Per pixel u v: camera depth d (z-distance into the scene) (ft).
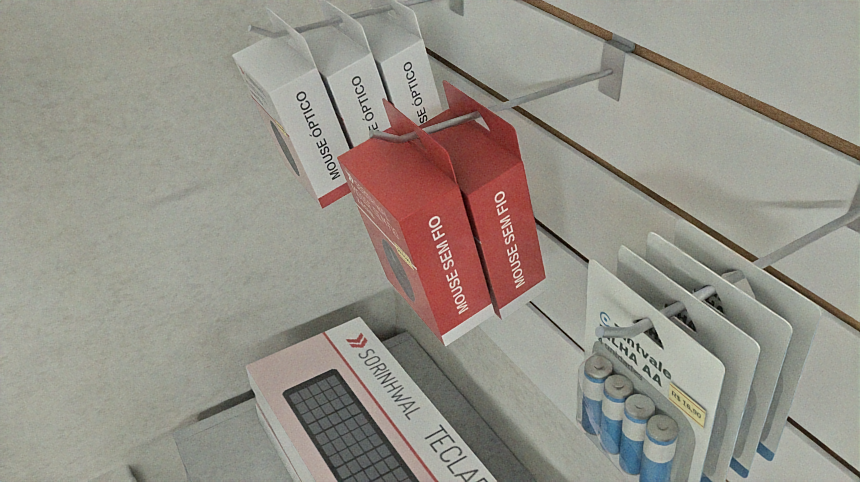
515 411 2.986
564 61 1.929
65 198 2.586
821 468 1.639
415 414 2.842
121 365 3.064
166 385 3.243
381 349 3.118
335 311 3.565
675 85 1.636
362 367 3.038
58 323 2.814
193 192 2.838
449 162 1.470
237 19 2.590
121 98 2.514
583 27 1.889
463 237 1.588
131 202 2.724
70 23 2.314
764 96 1.452
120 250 2.798
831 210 1.409
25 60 2.299
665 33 1.612
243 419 3.279
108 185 2.645
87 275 2.778
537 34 1.987
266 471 3.064
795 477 1.715
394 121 1.647
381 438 2.754
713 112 1.571
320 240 3.293
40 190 2.526
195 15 2.506
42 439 3.041
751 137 1.510
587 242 2.101
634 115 1.775
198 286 3.070
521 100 1.668
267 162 2.946
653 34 1.642
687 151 1.669
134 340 3.036
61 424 3.053
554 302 2.354
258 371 3.026
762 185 1.526
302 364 3.054
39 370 2.873
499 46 2.154
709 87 1.613
